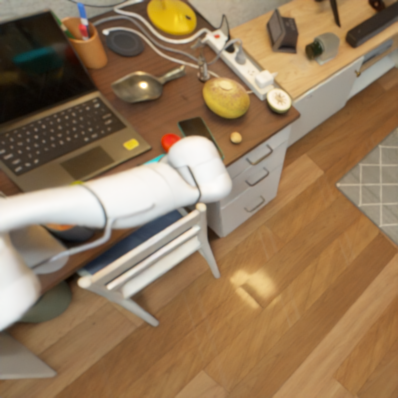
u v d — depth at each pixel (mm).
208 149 545
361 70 1973
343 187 2051
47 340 1357
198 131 1052
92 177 911
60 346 1367
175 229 921
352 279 1926
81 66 900
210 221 1587
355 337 1845
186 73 1095
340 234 1970
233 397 1552
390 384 1853
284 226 1853
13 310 334
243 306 1669
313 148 2048
